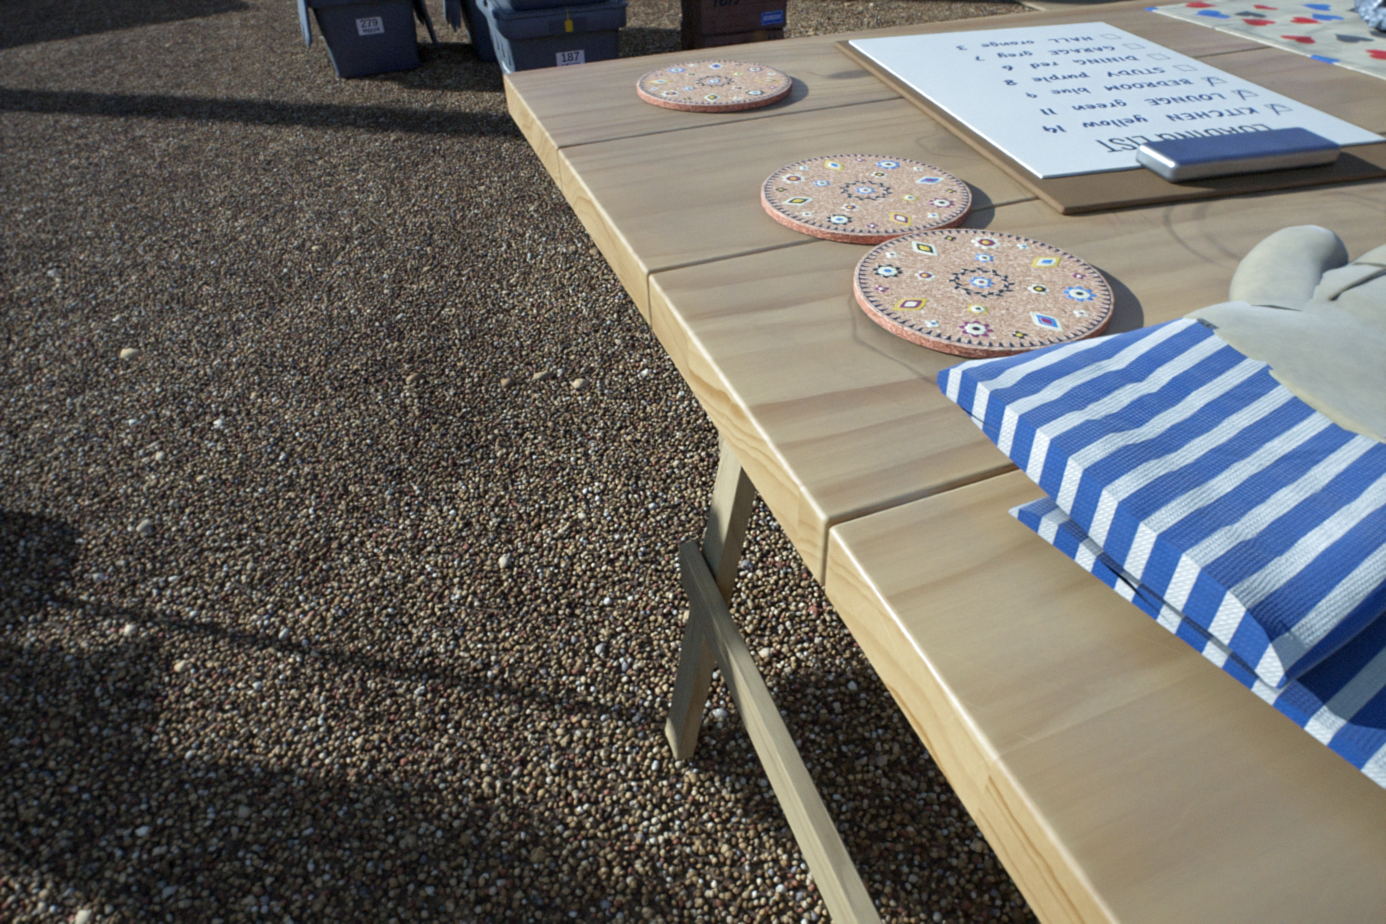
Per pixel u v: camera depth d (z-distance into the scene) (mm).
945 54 606
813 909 904
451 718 1089
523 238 2170
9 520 1388
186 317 1904
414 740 1069
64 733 1077
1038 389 240
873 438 276
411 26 3304
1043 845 177
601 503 1405
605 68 611
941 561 234
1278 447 221
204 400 1641
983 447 271
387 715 1098
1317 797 179
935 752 215
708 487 1430
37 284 2043
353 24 3214
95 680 1145
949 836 961
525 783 1022
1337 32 666
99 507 1408
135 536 1360
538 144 539
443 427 1571
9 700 1114
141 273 2065
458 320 1866
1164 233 390
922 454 269
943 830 965
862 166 444
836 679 1131
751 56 629
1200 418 233
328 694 1115
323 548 1329
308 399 1648
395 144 2727
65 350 1797
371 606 1233
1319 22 692
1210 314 266
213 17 4231
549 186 2437
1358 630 183
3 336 1845
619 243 399
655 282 360
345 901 912
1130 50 611
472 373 1696
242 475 1474
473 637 1187
